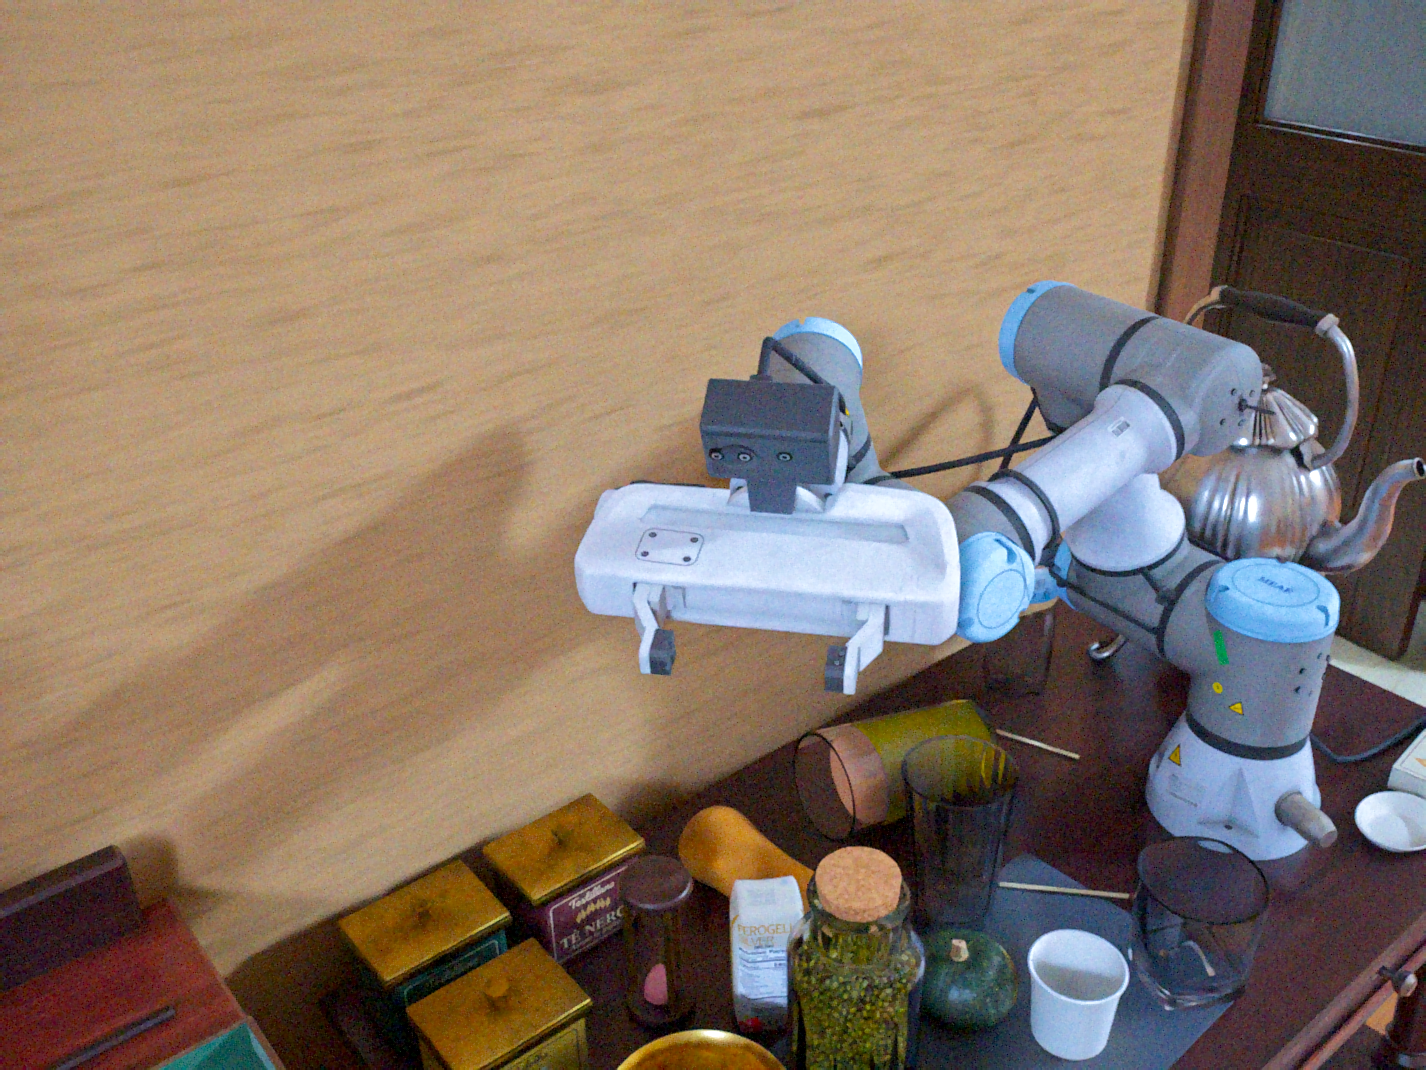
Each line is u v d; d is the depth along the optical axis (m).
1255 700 0.974
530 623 0.938
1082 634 1.296
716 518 0.724
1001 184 1.083
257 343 0.737
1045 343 0.913
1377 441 2.459
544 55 0.783
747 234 0.932
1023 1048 0.869
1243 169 2.492
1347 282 2.403
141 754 0.785
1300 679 0.963
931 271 1.069
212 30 0.663
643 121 0.843
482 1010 0.814
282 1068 0.672
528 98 0.786
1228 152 1.250
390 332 0.786
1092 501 0.815
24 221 0.641
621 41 0.812
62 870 0.757
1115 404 0.833
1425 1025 1.219
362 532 0.824
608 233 0.858
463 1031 0.800
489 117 0.775
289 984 0.920
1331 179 2.363
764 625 0.701
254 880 0.869
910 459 1.141
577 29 0.790
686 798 1.118
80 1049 0.715
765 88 0.895
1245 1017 0.891
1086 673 1.239
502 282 0.821
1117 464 0.816
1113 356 0.870
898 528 0.709
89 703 0.752
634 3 0.808
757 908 0.843
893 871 0.761
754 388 0.670
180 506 0.743
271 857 0.871
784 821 1.070
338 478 0.800
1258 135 2.448
